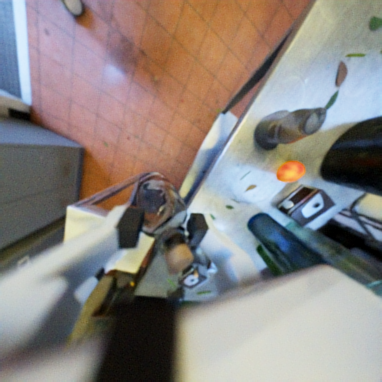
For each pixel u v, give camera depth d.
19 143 0.554
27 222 0.761
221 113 0.744
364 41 0.184
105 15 0.624
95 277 0.362
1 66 0.671
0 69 0.676
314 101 0.218
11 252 0.752
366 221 0.619
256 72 0.369
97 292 1.593
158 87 0.791
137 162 1.018
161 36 0.682
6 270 0.733
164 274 0.460
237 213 0.339
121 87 0.770
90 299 1.506
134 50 0.697
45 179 0.743
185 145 0.992
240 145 0.244
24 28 0.615
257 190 0.306
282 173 0.273
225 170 0.268
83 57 0.688
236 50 0.744
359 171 0.223
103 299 1.536
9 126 0.628
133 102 0.815
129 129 0.891
